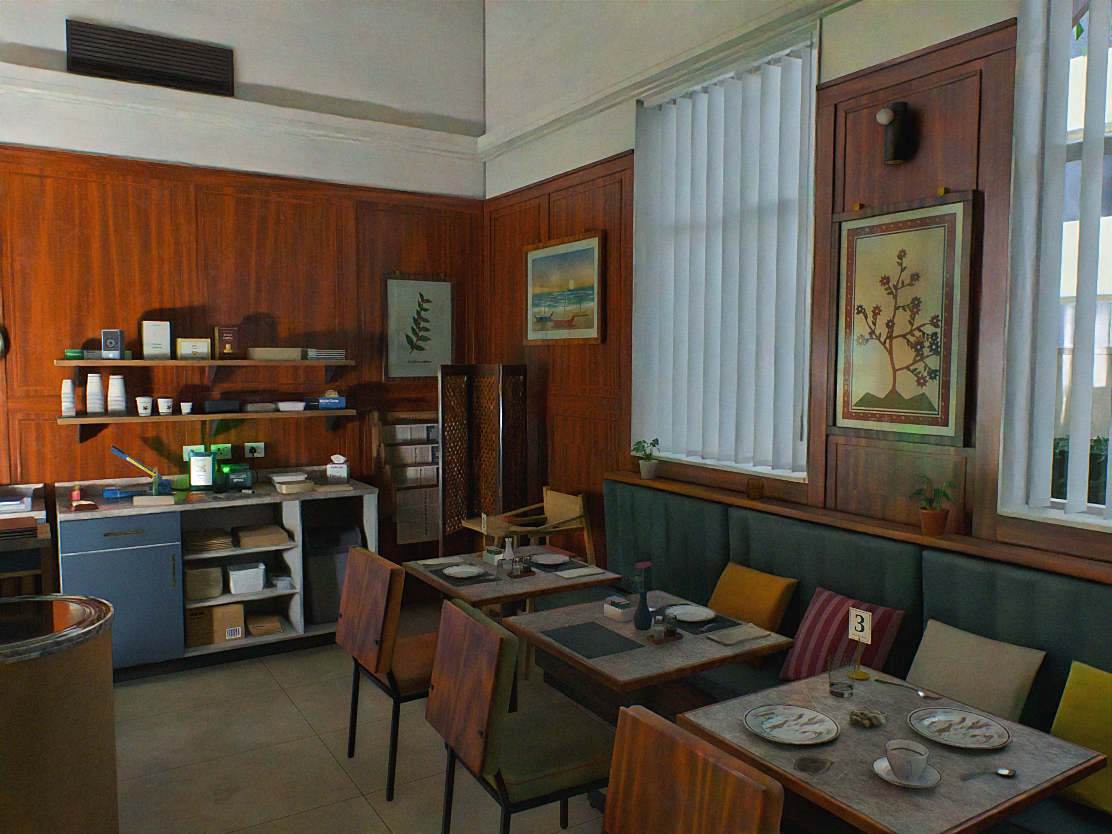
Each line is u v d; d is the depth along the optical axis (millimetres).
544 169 5112
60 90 4332
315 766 3400
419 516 5324
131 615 4217
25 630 2303
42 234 4423
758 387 3703
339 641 3378
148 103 4551
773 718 2104
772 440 3758
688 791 1655
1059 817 2167
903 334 3021
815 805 2739
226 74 4840
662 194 4196
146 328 4531
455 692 2516
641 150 4346
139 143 4640
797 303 3482
